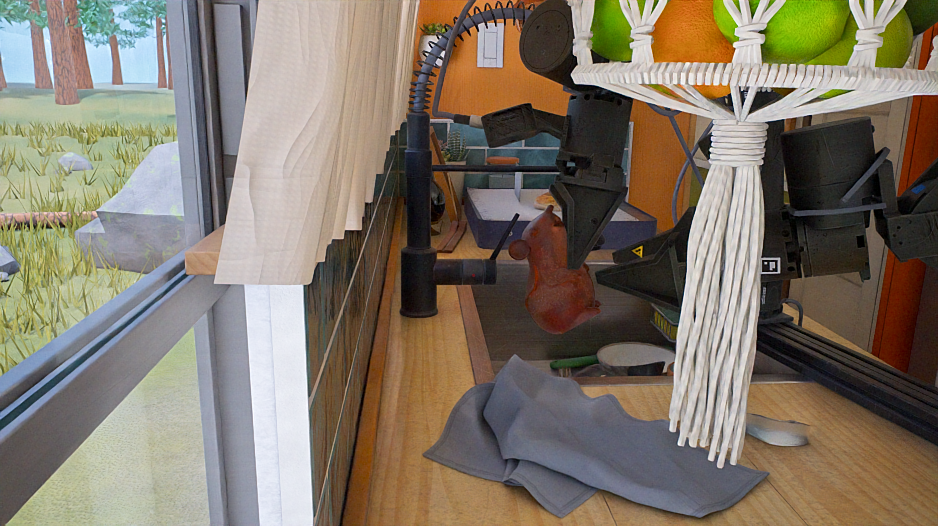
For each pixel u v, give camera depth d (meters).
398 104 0.994
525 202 1.691
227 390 0.450
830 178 0.513
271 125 0.214
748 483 0.593
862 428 0.702
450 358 0.865
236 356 0.445
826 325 2.570
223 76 0.397
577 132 0.624
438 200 1.551
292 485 0.374
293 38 0.214
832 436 0.684
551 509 0.554
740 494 0.579
